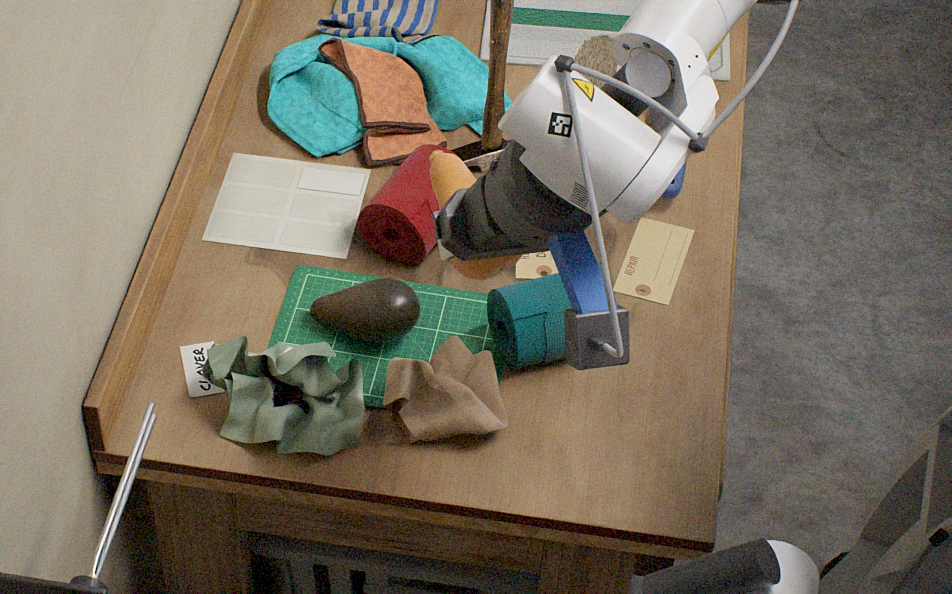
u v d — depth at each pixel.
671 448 1.663
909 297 2.895
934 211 3.041
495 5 1.781
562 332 1.690
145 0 1.656
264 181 1.931
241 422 1.668
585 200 1.222
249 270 1.835
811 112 3.231
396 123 1.952
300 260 1.845
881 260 2.957
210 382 1.677
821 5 3.463
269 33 2.121
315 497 1.655
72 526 1.645
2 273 1.358
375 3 2.147
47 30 1.388
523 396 1.710
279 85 2.016
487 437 1.673
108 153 1.601
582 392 1.713
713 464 1.649
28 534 1.512
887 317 2.863
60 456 1.576
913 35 3.393
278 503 1.705
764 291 2.907
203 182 1.912
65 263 1.515
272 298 1.806
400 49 2.010
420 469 1.646
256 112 2.016
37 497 1.524
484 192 1.338
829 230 3.009
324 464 1.651
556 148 1.194
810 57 3.347
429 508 1.630
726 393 1.716
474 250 1.365
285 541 1.854
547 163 1.211
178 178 1.834
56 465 1.568
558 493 1.626
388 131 1.951
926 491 1.520
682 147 1.195
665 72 1.211
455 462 1.652
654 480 1.636
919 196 3.069
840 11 3.449
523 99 1.186
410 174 1.824
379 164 1.940
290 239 1.866
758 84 3.290
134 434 1.678
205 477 1.662
